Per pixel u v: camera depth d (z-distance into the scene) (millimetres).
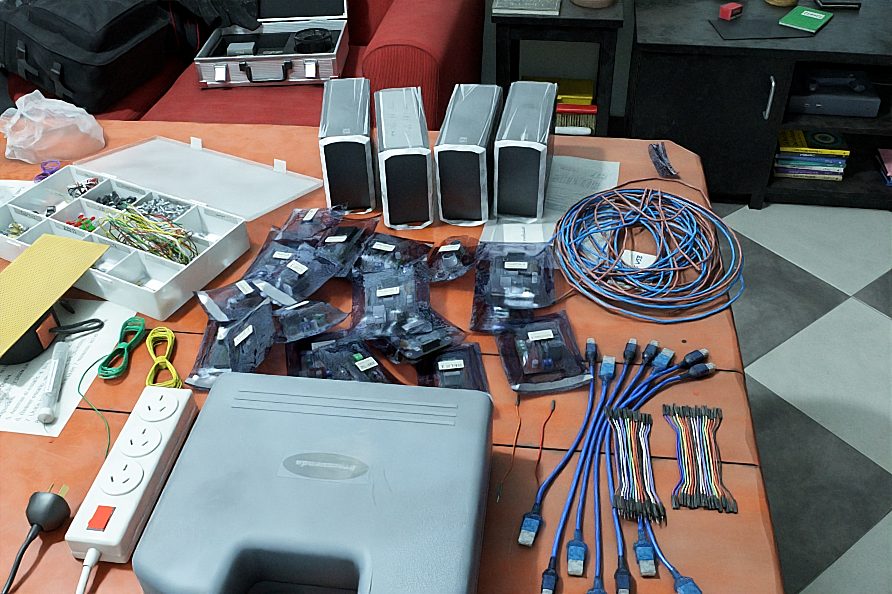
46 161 1278
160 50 2232
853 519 1600
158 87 2296
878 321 2041
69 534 711
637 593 688
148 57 2198
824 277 2180
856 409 1820
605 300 981
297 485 679
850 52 2079
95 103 2077
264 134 1320
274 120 2048
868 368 1916
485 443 713
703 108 2247
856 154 2511
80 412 865
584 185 1173
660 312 961
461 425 724
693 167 1206
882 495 1641
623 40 2581
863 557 1535
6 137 1344
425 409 740
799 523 1598
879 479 1671
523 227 1093
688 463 791
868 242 2294
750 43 2132
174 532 646
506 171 1076
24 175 1247
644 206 1103
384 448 707
